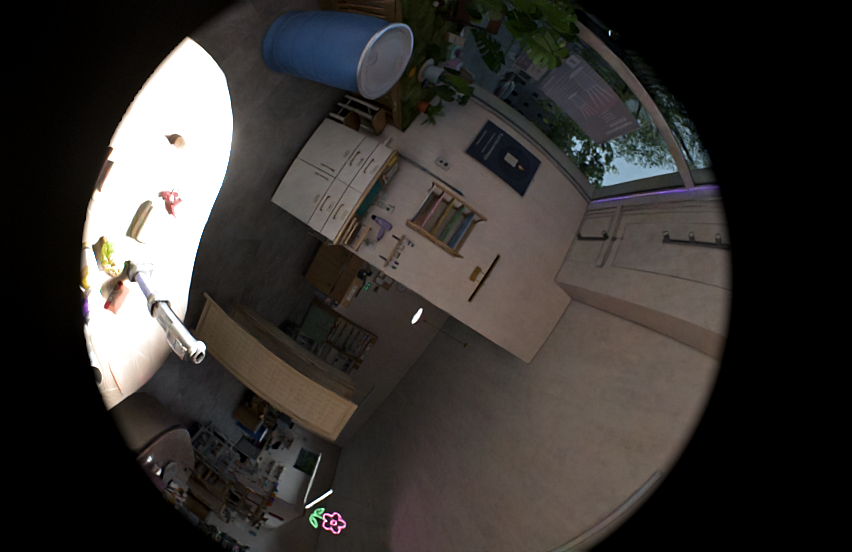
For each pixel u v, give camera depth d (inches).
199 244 40.80
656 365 30.64
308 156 59.25
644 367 35.04
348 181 61.26
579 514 20.20
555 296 86.58
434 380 172.89
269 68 25.53
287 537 82.39
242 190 47.76
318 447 241.45
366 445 198.90
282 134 47.98
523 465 54.58
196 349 10.01
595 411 44.57
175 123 6.66
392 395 236.74
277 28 15.97
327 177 60.79
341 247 137.92
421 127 73.82
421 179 77.65
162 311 9.16
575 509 22.93
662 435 15.59
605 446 32.06
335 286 142.15
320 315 210.94
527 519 32.59
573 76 29.95
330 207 62.38
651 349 35.23
